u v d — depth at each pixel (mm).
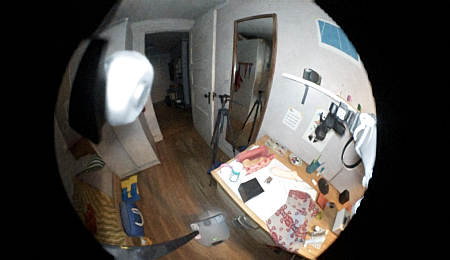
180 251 394
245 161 525
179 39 1818
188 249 435
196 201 944
